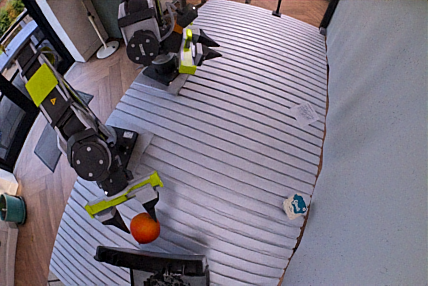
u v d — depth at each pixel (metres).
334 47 0.642
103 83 1.612
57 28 1.233
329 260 0.270
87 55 1.760
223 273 0.423
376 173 0.240
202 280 0.364
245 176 0.530
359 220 0.241
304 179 0.518
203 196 0.512
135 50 0.281
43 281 0.809
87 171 0.231
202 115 0.611
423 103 0.137
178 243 0.460
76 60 1.830
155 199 0.334
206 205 0.502
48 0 0.842
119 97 1.526
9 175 1.148
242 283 0.406
